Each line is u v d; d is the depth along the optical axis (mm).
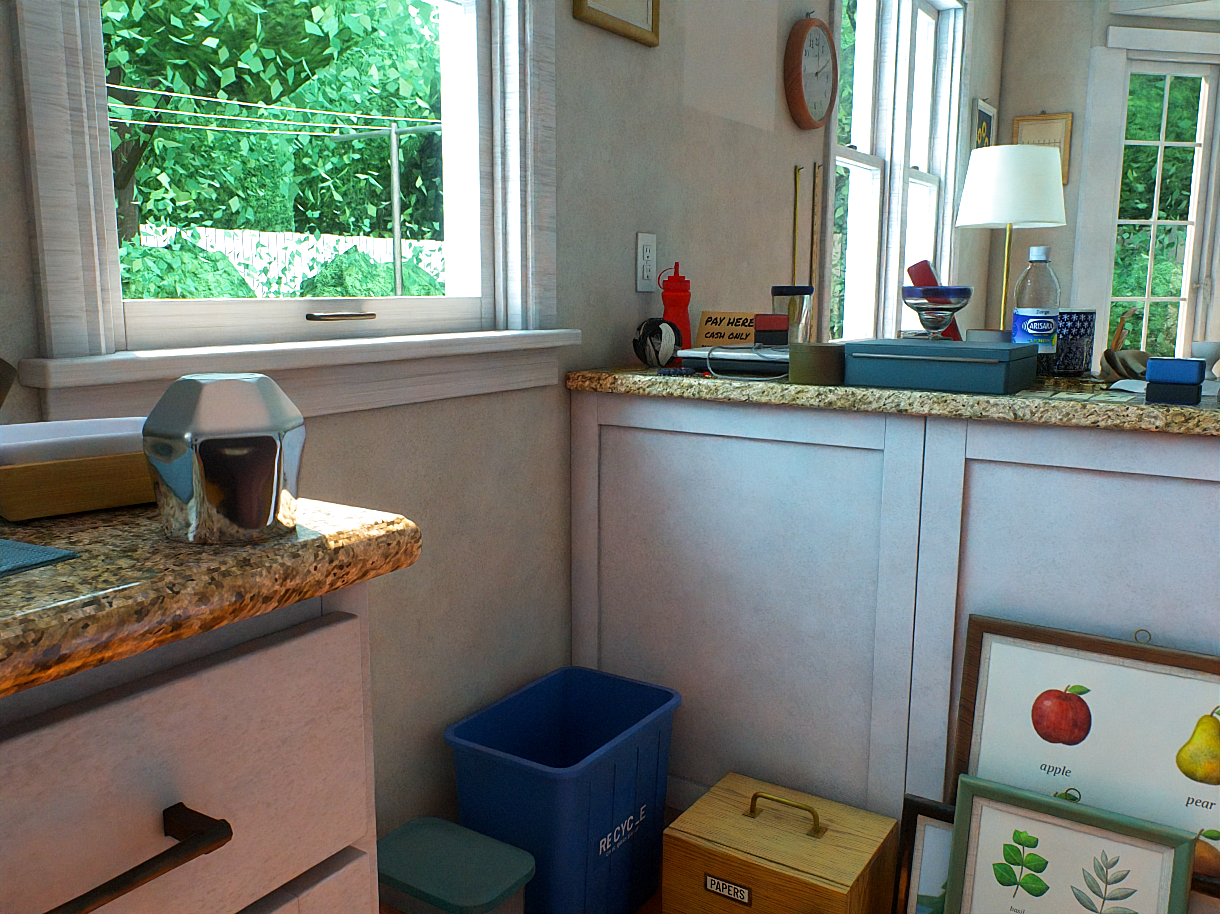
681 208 2168
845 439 1607
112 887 460
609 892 1638
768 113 2481
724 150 2307
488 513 1718
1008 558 1504
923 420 1536
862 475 1608
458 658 1688
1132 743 1403
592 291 1916
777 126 2531
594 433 1868
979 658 1511
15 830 456
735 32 2298
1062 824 1405
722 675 1800
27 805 460
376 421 1481
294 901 600
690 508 1788
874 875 1553
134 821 506
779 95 2524
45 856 469
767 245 2548
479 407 1672
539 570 1858
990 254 4497
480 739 1675
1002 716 1495
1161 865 1341
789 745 1746
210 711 537
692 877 1583
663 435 1797
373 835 679
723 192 2323
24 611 447
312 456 1387
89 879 489
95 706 486
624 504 1863
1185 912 1315
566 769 1482
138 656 522
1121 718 1412
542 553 1861
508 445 1746
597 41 1854
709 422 1735
